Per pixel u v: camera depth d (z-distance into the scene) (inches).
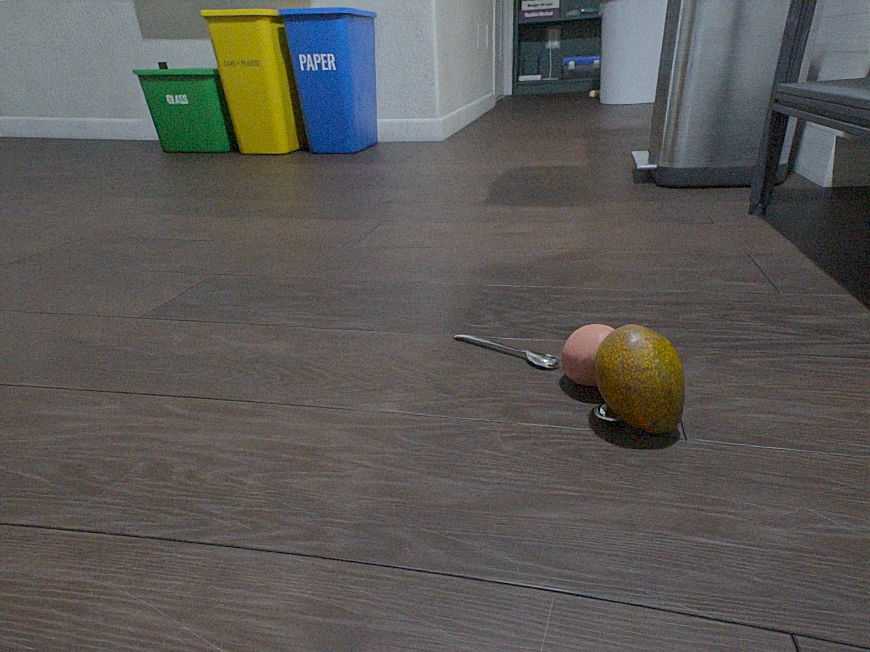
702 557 15.79
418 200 56.45
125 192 63.72
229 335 29.67
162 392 24.76
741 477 18.58
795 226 42.63
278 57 82.58
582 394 23.23
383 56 92.57
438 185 62.66
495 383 24.25
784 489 18.07
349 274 37.52
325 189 62.83
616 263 37.32
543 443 20.40
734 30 49.90
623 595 14.77
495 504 17.75
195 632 14.40
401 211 52.63
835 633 13.88
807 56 50.11
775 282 33.19
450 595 14.91
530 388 23.78
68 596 15.63
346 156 83.76
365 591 15.13
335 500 18.21
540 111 132.98
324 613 14.62
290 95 86.68
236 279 37.40
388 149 88.80
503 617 14.30
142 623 14.73
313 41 79.68
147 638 14.36
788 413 21.66
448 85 99.78
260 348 28.17
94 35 101.13
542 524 16.95
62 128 108.77
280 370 26.06
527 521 17.08
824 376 23.92
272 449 20.76
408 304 32.52
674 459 19.43
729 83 51.41
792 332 27.52
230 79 82.89
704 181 54.73
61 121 108.25
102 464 20.53
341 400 23.52
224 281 37.13
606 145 82.41
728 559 15.73
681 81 52.35
